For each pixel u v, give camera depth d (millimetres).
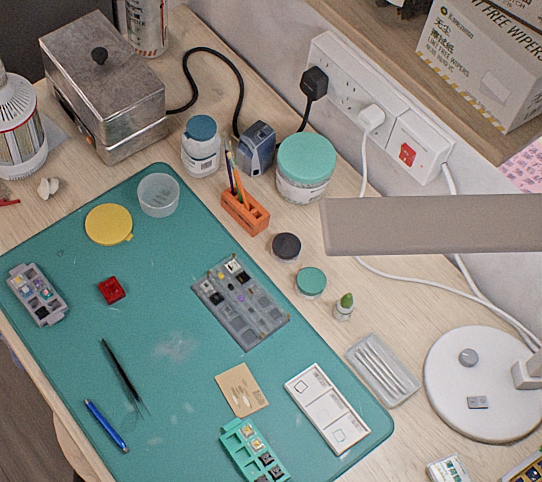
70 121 1262
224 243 1139
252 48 1298
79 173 1212
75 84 1146
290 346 1058
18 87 1118
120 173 1209
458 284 1098
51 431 1762
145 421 1014
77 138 1245
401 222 676
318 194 1143
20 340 1079
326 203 688
